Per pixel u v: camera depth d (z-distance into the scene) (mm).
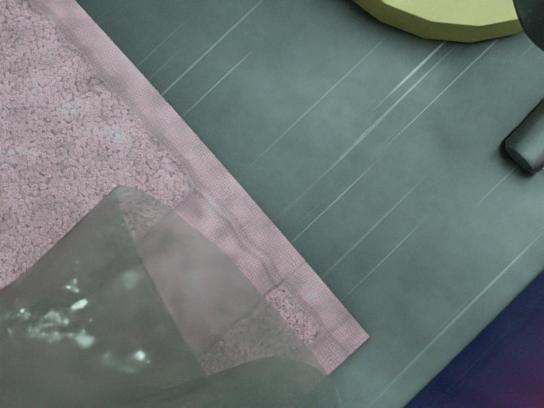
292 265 493
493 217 499
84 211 494
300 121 503
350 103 504
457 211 499
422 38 507
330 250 497
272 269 492
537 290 495
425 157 502
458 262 497
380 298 495
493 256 497
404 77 505
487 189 500
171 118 499
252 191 500
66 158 497
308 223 498
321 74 505
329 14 508
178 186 496
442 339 494
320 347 489
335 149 502
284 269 492
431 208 499
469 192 500
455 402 489
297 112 503
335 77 505
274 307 491
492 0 485
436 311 495
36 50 502
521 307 494
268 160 501
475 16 484
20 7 503
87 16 503
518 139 489
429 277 496
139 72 501
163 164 497
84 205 495
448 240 498
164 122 499
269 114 503
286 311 491
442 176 501
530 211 499
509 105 504
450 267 497
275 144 502
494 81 505
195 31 507
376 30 507
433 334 494
